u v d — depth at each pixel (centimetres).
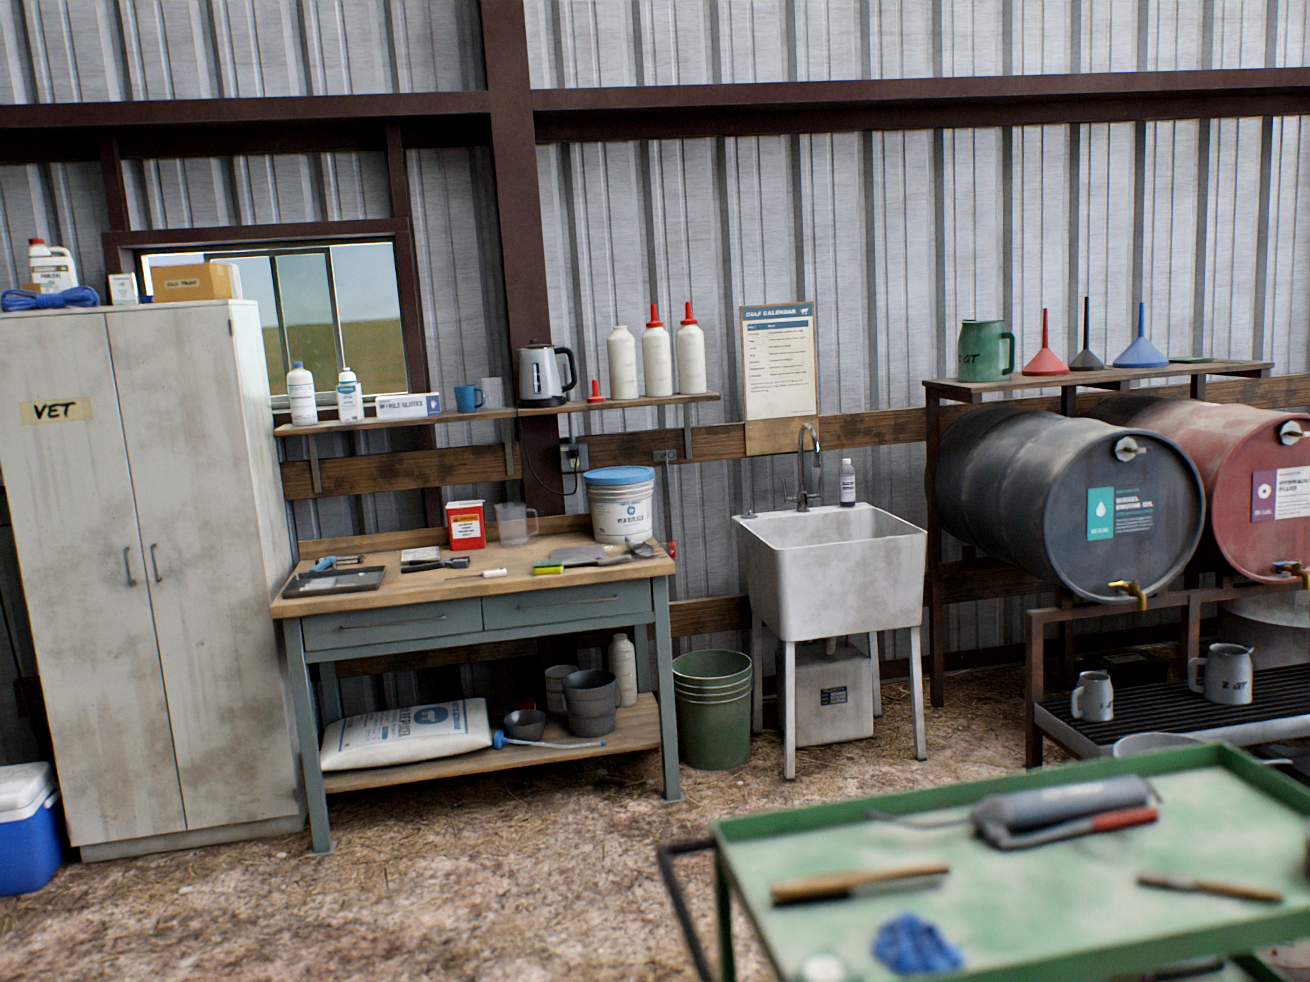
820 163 408.9
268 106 350.5
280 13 364.3
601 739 362.3
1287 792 167.6
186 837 344.4
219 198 371.9
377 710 416.5
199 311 313.9
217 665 332.8
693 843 161.9
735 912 289.7
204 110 347.1
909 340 428.4
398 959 278.4
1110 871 153.1
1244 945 133.6
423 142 379.9
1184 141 436.0
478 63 380.4
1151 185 437.2
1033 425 362.0
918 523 443.2
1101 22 420.5
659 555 348.3
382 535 378.9
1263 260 453.6
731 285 410.9
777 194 407.8
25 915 311.3
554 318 400.0
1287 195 449.2
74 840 333.9
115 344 311.1
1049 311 437.7
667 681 348.1
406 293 369.1
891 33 405.4
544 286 377.6
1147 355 391.0
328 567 361.7
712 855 167.0
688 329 376.4
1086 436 330.9
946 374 433.9
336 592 325.2
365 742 348.2
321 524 396.9
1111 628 469.7
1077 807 164.7
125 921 304.7
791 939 142.0
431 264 388.2
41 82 354.3
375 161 378.4
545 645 400.8
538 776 381.3
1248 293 453.8
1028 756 347.3
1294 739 371.8
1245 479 338.9
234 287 341.6
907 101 396.5
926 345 430.1
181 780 337.0
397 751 347.1
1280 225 451.0
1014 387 363.6
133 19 356.7
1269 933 134.0
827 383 424.9
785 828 169.0
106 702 328.4
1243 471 338.3
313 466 372.5
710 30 395.6
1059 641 428.9
